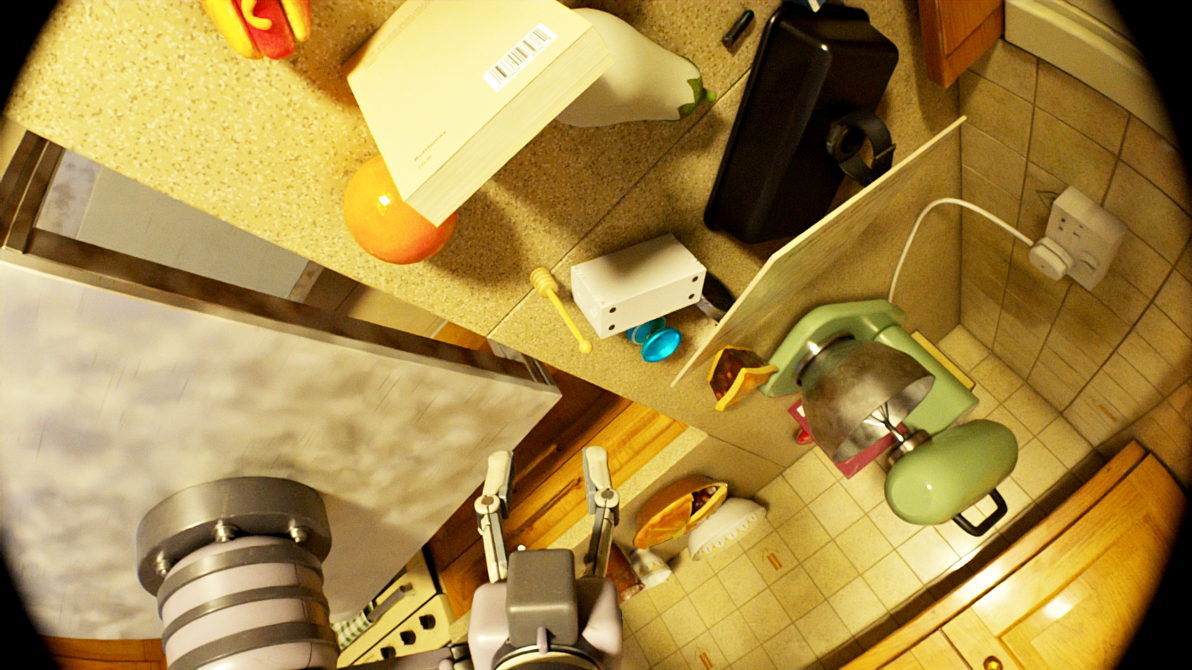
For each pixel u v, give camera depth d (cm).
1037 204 68.6
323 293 149.2
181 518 48.4
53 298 32.4
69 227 92.0
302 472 57.1
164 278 39.2
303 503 56.4
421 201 23.3
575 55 21.9
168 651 44.2
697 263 55.2
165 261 97.3
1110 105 43.9
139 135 29.4
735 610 148.8
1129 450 88.9
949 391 90.1
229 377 44.3
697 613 154.2
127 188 85.3
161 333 38.5
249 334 42.5
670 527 114.7
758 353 90.4
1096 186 54.7
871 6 49.0
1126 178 49.0
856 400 79.3
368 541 73.4
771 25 44.7
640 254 56.1
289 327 45.2
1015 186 70.2
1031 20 44.4
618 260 55.5
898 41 54.1
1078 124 50.3
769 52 46.4
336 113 34.6
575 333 48.4
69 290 32.7
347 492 63.4
